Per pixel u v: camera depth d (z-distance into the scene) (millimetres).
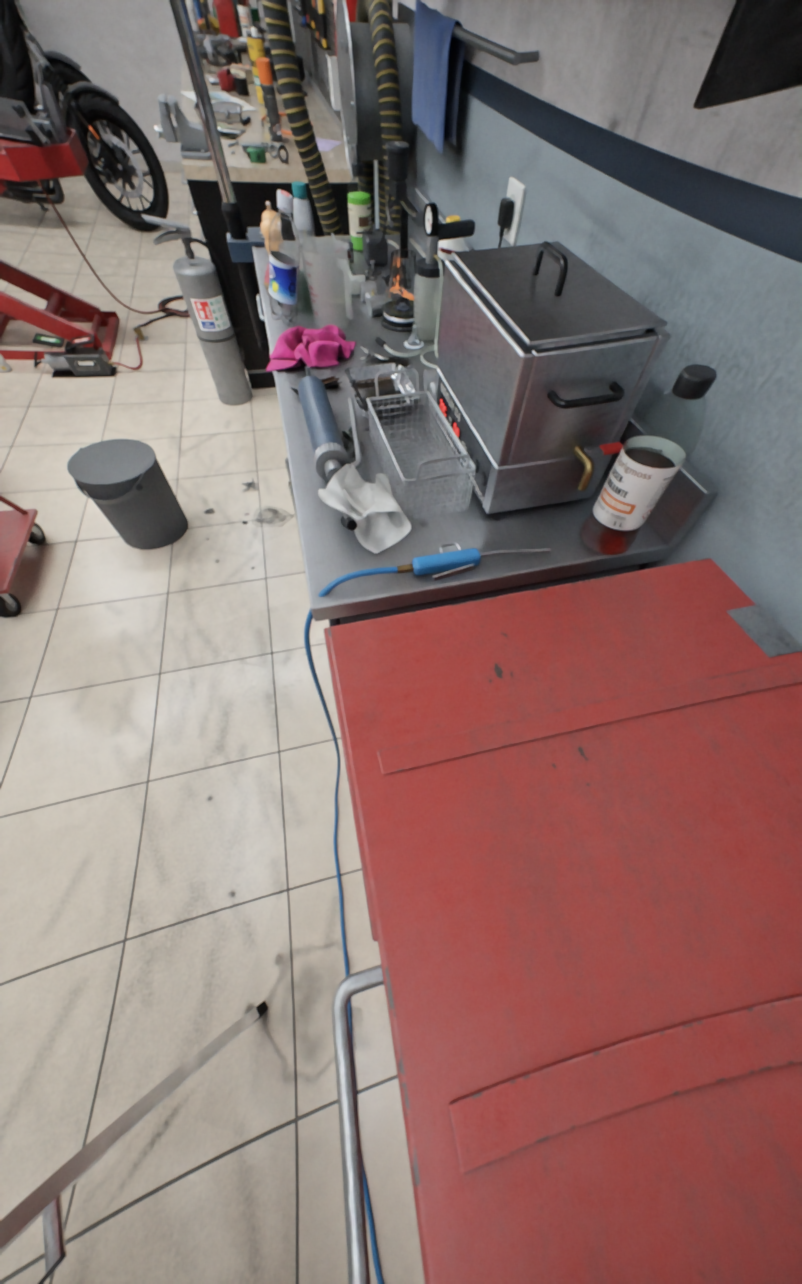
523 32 940
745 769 419
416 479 661
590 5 775
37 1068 1020
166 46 4967
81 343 2680
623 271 744
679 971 332
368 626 511
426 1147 283
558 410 596
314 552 681
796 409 531
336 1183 927
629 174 717
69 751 1409
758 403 568
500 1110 289
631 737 435
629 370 577
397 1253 891
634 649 497
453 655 489
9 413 2526
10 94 2365
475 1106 289
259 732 1451
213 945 1123
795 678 475
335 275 1384
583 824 387
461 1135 283
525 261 676
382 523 697
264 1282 879
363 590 636
